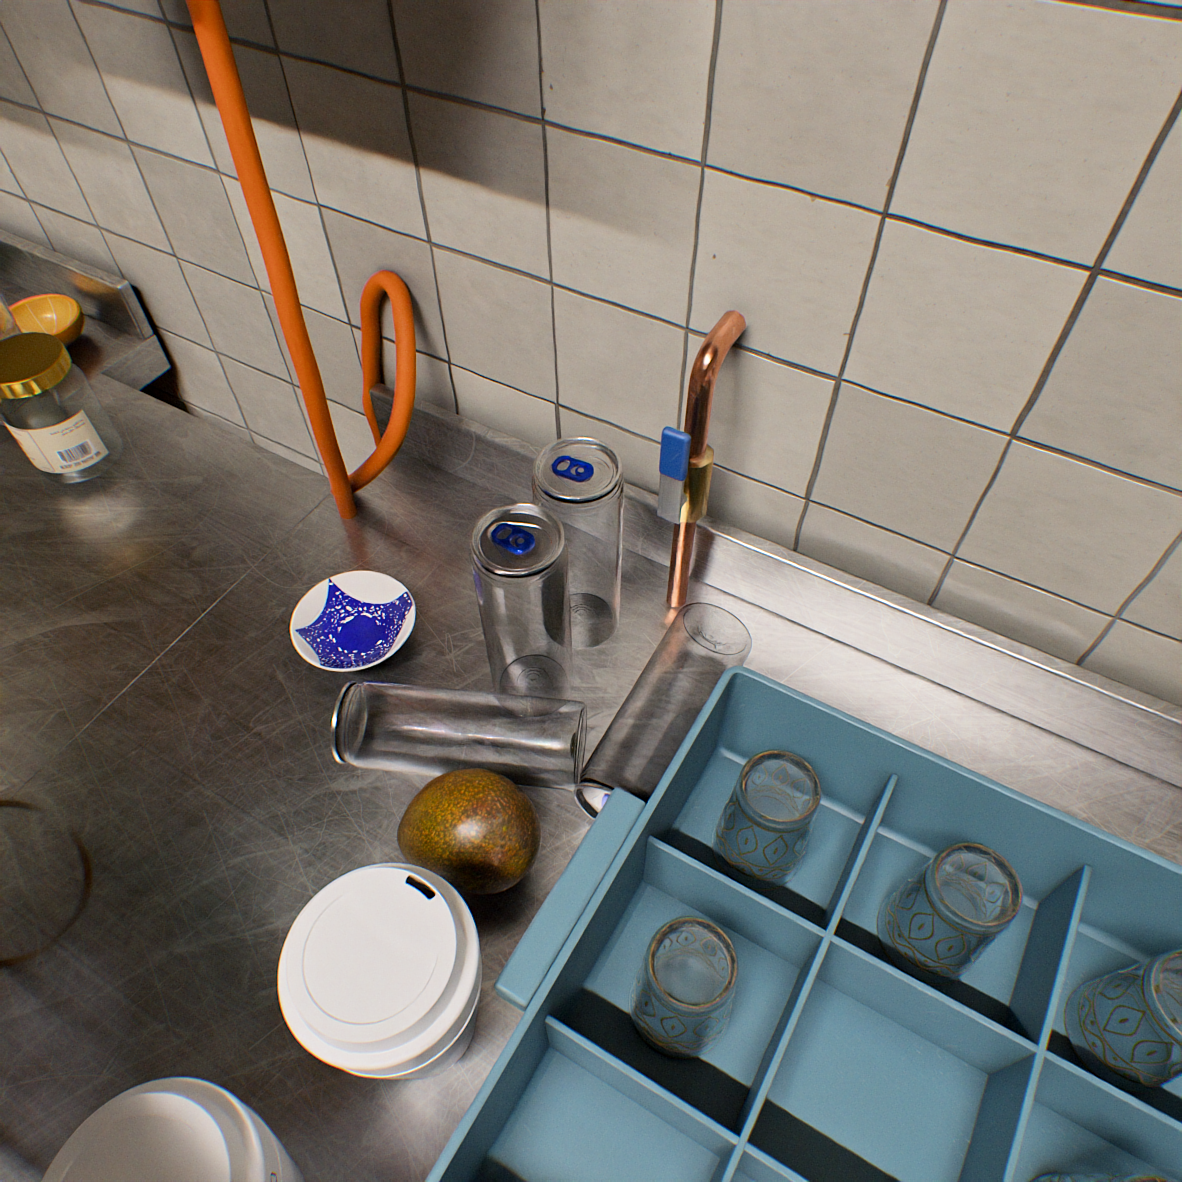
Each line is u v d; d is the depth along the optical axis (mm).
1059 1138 451
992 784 467
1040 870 498
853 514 581
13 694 629
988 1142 424
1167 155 357
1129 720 552
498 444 691
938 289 444
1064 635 560
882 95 395
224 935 525
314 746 600
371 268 656
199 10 416
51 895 541
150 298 854
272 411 886
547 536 505
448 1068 479
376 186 595
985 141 387
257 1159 349
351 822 567
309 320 743
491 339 643
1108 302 407
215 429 795
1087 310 414
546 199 530
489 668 636
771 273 487
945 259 432
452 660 641
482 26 472
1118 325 412
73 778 589
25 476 762
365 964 380
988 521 529
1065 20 343
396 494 742
